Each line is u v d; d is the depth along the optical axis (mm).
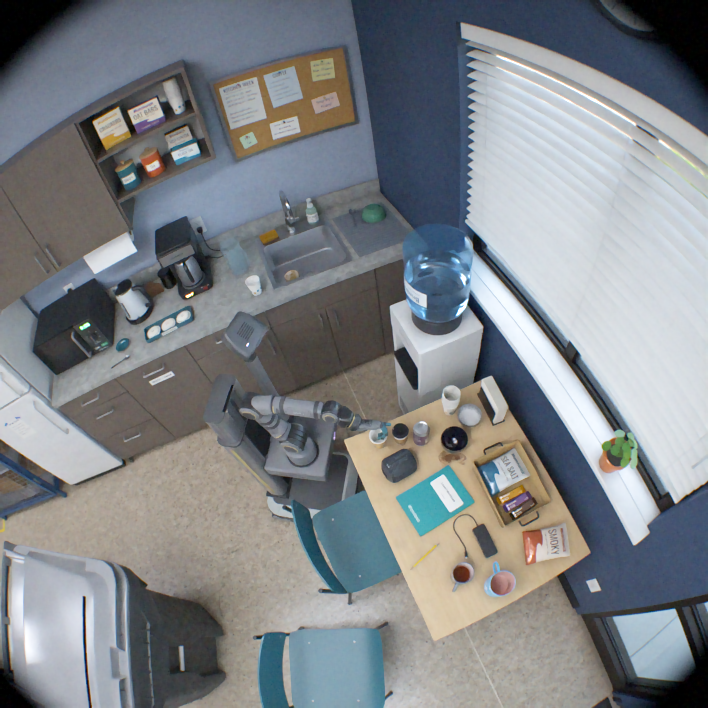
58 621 1041
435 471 1635
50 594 1111
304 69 1664
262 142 1926
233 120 1763
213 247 2318
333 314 2297
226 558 2248
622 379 1075
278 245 2320
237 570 2200
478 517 1501
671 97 459
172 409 2394
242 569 2201
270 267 2372
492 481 1531
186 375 2221
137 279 2253
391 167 2106
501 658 1702
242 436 1624
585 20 523
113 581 1151
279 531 2310
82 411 2084
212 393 1537
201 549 2293
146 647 1164
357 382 2793
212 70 1515
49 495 2468
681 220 647
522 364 1648
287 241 2322
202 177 1969
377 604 2002
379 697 1366
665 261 752
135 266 2209
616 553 1269
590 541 1471
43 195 1335
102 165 1442
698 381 752
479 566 1393
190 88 1316
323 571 1503
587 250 1032
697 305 680
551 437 1601
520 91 963
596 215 928
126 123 1405
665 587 950
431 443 1704
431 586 1383
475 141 1291
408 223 2232
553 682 1539
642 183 724
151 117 1399
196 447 2693
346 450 2340
